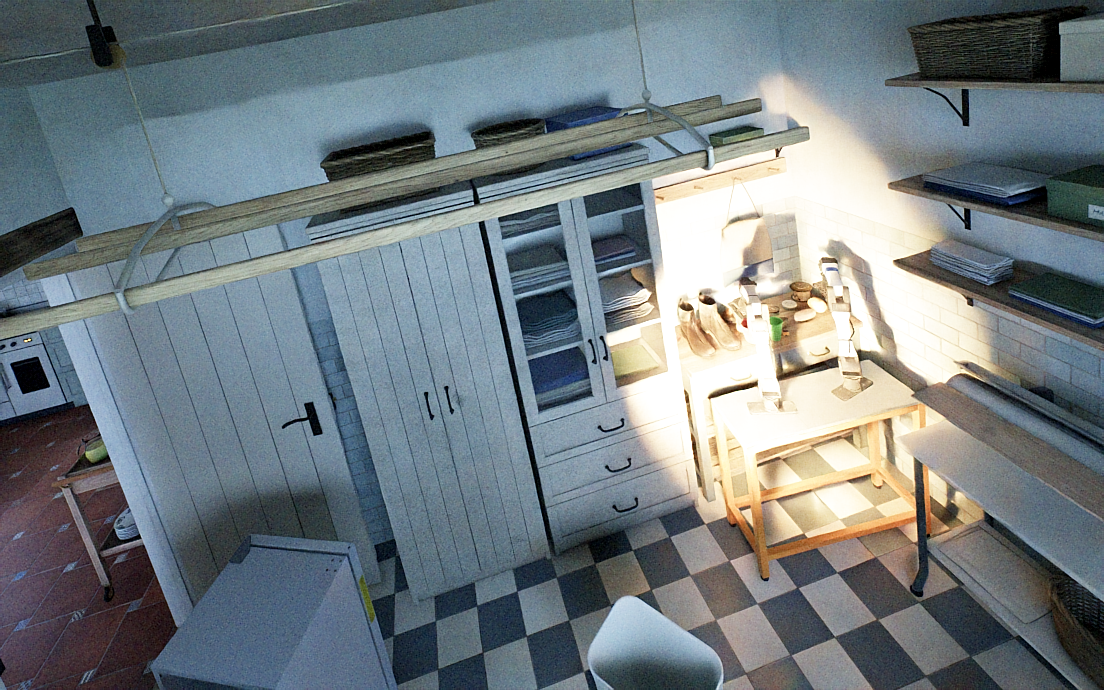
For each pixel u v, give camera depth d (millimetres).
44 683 2465
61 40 1332
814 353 2680
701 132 2834
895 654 1961
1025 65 1551
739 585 2298
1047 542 1578
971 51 1682
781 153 2946
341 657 1773
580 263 2346
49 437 4503
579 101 2680
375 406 2269
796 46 2724
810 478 2592
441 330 2272
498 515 2466
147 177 2358
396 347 2246
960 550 2064
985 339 2076
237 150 2411
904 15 2107
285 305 2328
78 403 4913
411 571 2426
